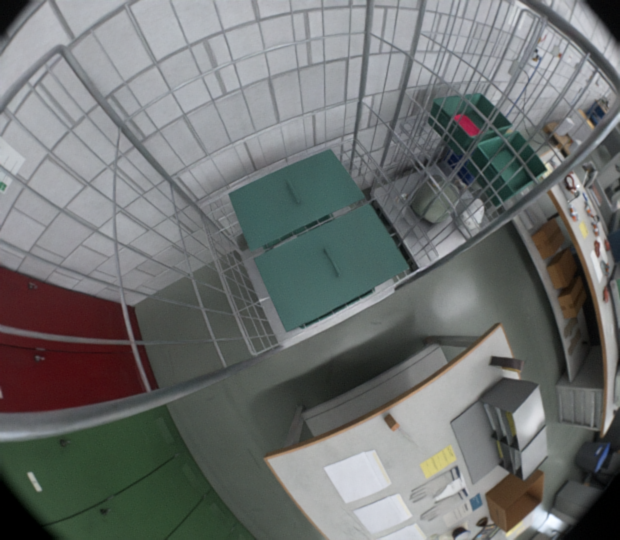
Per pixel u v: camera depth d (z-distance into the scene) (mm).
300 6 432
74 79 277
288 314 746
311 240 813
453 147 895
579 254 804
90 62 274
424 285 1556
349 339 1491
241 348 1515
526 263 1522
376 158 1454
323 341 1499
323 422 1159
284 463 661
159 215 998
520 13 305
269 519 1060
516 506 334
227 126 777
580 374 896
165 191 895
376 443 665
